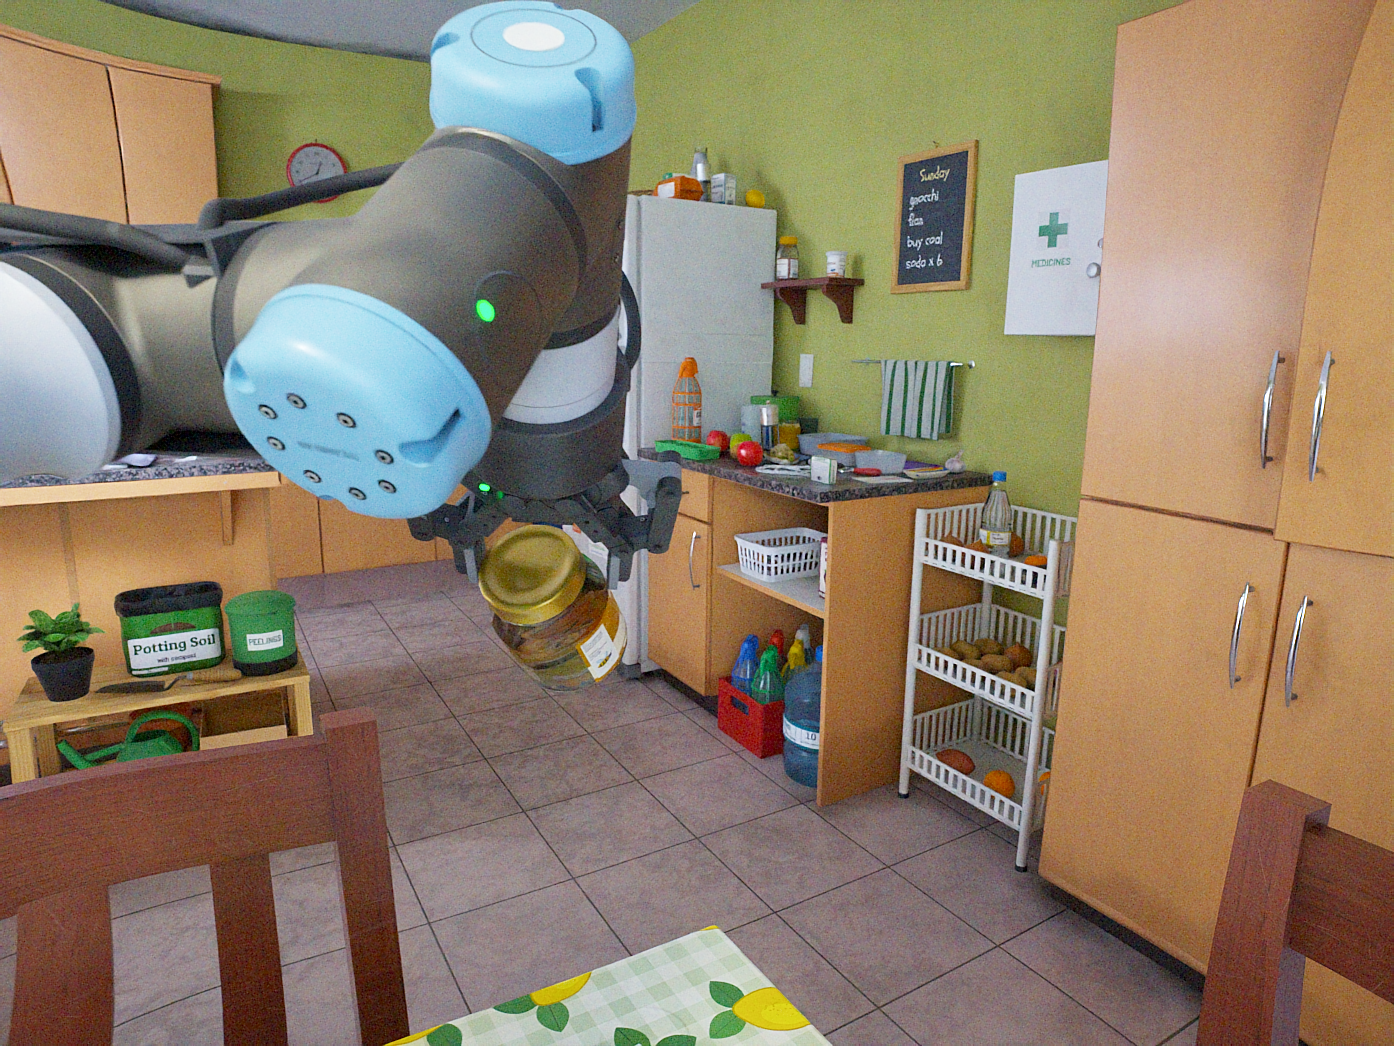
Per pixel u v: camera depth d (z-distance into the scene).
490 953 1.693
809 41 2.872
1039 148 2.153
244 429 0.214
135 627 2.032
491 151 0.240
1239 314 1.383
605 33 0.259
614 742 2.614
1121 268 1.559
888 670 2.310
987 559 1.994
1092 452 1.646
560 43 0.251
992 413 2.360
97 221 0.221
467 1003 1.555
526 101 0.237
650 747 2.585
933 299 2.508
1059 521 2.153
